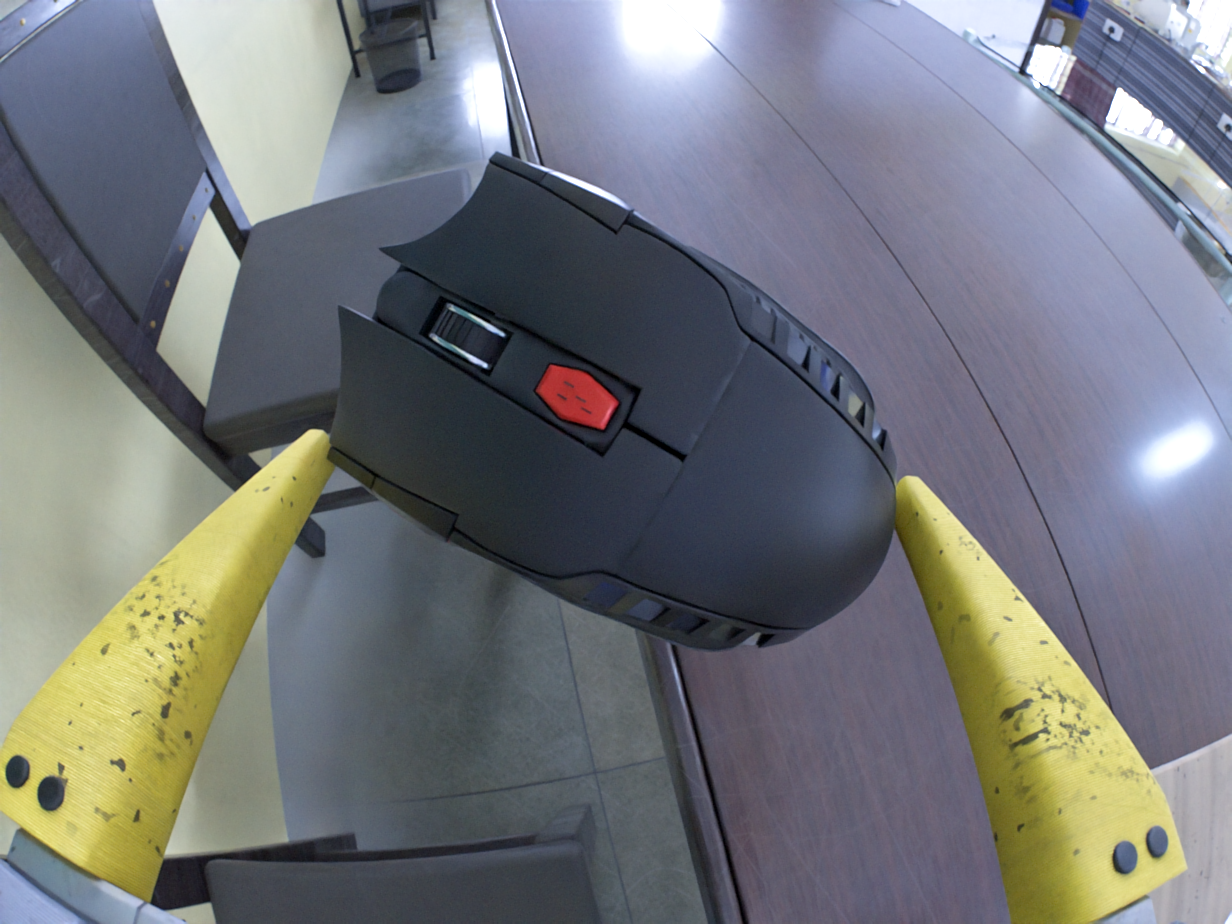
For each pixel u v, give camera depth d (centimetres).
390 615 105.9
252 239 88.5
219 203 80.5
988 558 8.1
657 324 7.2
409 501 8.5
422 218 88.0
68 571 51.0
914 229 24.7
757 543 7.4
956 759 13.9
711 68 32.6
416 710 97.6
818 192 25.6
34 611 43.1
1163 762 12.7
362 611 106.1
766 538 7.4
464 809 89.4
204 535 7.2
